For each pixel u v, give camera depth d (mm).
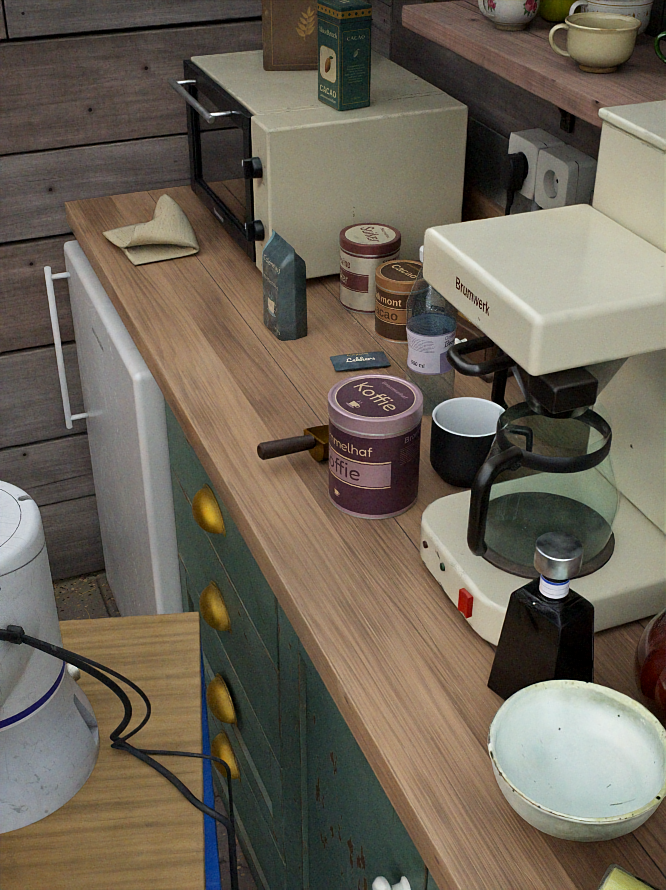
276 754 1511
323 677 1152
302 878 1517
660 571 1149
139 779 1134
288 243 1629
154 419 1767
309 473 1397
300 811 1450
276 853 1640
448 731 1048
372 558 1259
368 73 1740
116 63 2098
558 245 1041
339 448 1290
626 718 983
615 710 989
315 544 1279
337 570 1241
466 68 1924
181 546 1848
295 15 1894
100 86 2107
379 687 1094
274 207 1739
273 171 1709
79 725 1125
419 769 1010
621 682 1101
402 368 1616
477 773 1007
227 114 1806
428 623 1170
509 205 1749
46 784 1084
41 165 2140
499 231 1068
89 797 1115
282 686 1405
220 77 1906
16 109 2072
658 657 994
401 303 1645
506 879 916
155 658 1277
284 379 1589
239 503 1344
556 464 1085
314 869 1478
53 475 2480
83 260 2070
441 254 1052
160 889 1028
